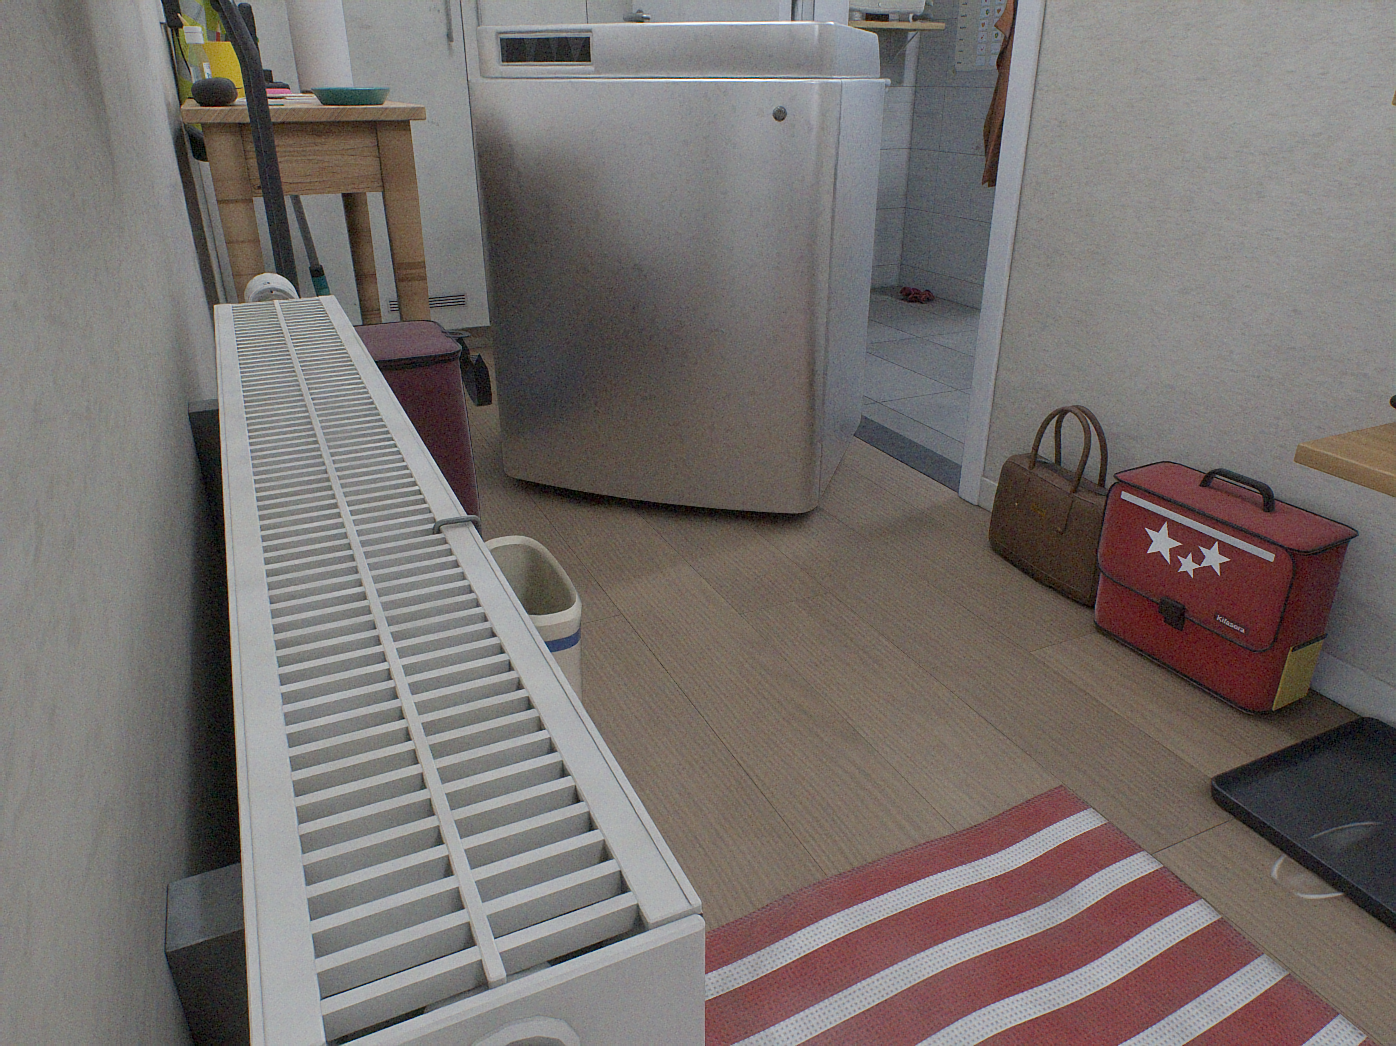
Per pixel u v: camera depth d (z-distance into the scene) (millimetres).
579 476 2141
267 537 420
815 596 1797
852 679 1549
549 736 290
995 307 2005
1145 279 1676
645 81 1753
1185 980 1024
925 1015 988
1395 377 1335
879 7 2771
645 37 1751
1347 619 1458
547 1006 215
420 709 308
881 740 1406
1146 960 1048
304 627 356
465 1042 208
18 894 174
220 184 1485
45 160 346
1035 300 1918
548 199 1909
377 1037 200
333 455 512
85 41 546
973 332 3669
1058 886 1144
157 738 343
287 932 223
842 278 2019
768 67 1725
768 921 1094
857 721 1448
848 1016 987
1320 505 1464
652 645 1641
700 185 1802
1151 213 1642
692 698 1501
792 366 1914
